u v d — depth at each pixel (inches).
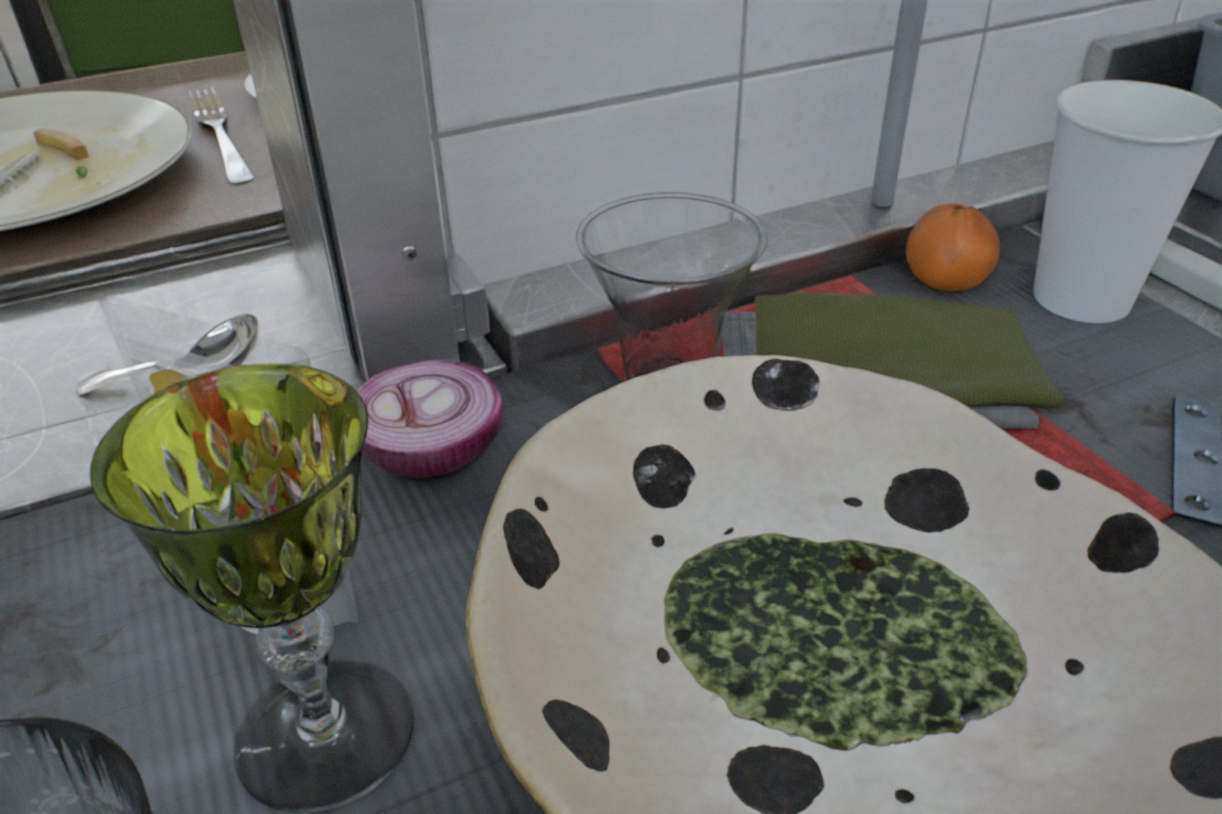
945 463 17.98
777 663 15.32
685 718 14.66
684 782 13.72
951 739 14.27
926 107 28.02
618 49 22.77
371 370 21.97
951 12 26.59
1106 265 23.27
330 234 21.16
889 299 24.50
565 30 21.94
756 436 18.81
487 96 21.95
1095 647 15.27
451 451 18.74
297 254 27.37
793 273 25.63
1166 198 22.06
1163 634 14.88
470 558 18.32
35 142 32.45
